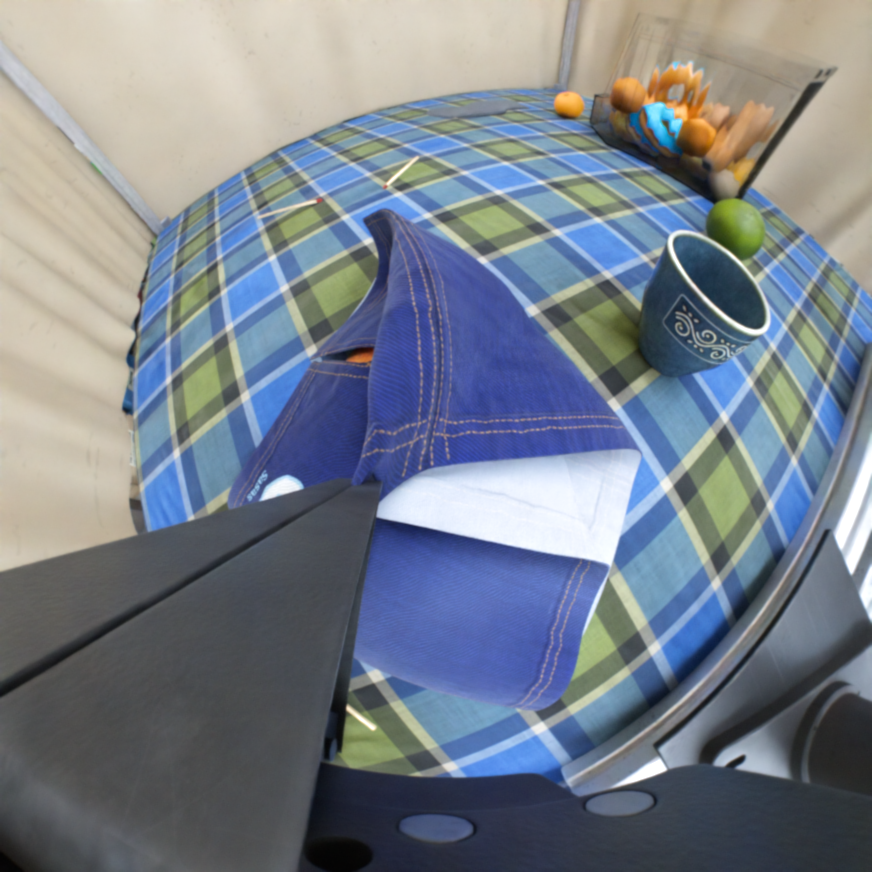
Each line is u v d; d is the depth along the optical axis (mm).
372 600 136
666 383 179
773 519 136
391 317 112
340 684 51
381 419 94
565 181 262
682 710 97
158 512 188
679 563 144
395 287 122
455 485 125
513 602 147
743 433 160
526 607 145
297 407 170
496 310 151
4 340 91
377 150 324
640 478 164
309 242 258
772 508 139
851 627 64
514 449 122
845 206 160
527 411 133
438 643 128
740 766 52
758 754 52
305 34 218
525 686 117
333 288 231
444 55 333
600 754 102
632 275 210
